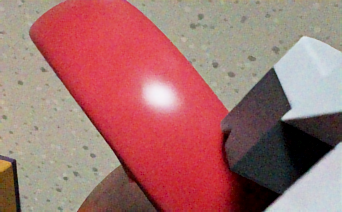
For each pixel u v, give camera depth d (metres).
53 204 0.359
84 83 0.104
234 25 0.264
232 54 0.271
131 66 0.102
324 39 0.254
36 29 0.119
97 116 0.102
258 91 0.092
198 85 0.101
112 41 0.105
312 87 0.080
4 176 0.343
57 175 0.346
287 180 0.086
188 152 0.100
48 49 0.111
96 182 0.338
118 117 0.101
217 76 0.279
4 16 0.302
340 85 0.073
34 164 0.347
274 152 0.084
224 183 0.101
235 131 0.091
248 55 0.269
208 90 0.101
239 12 0.260
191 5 0.266
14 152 0.348
